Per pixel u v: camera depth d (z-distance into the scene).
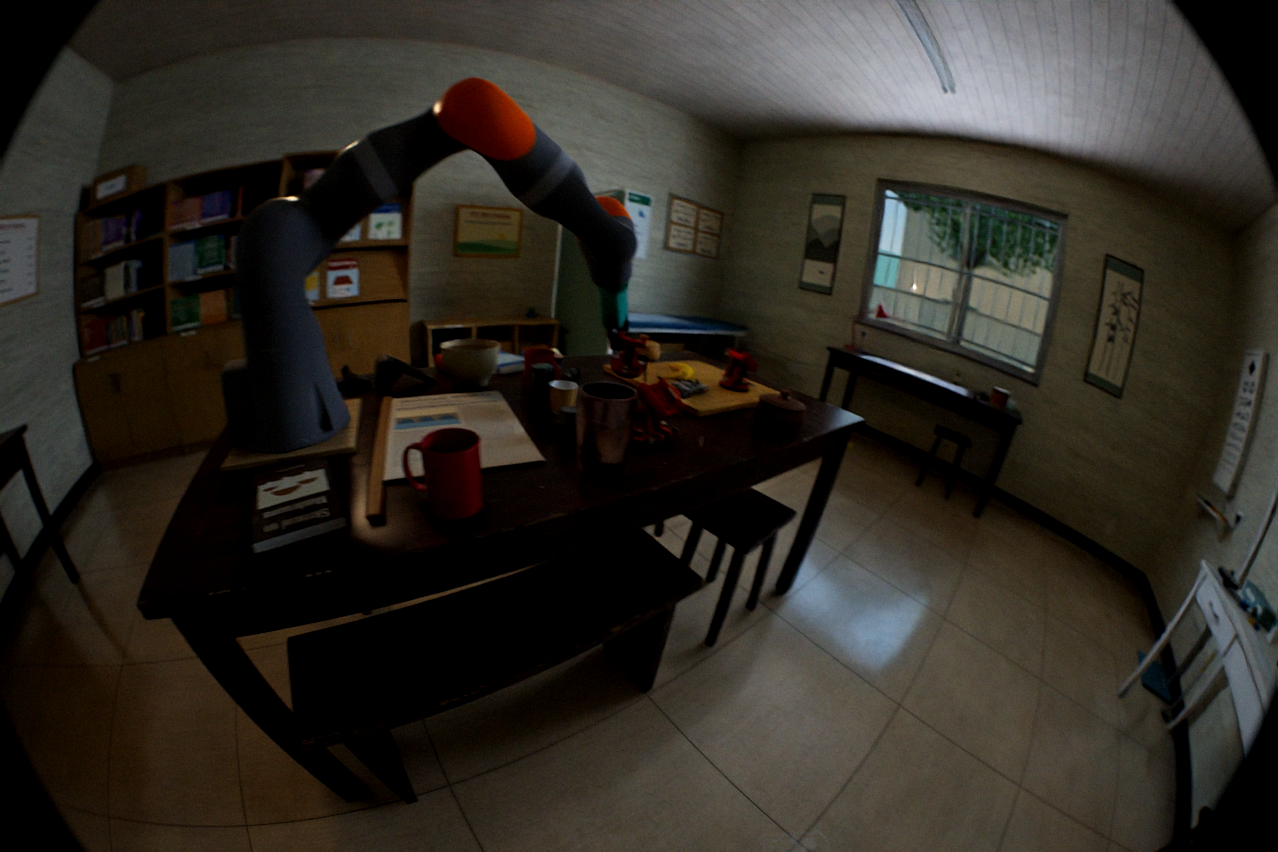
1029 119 1.152
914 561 1.638
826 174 3.085
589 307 2.848
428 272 2.569
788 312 3.815
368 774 0.586
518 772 0.715
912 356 2.860
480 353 0.915
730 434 0.884
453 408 0.814
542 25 1.709
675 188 3.526
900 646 1.149
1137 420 1.255
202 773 0.318
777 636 1.223
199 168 1.111
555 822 0.609
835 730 0.863
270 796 0.397
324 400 0.590
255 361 0.475
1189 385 0.785
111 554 0.643
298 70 1.245
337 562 0.366
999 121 1.397
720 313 4.549
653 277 3.820
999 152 1.719
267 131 1.348
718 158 3.657
